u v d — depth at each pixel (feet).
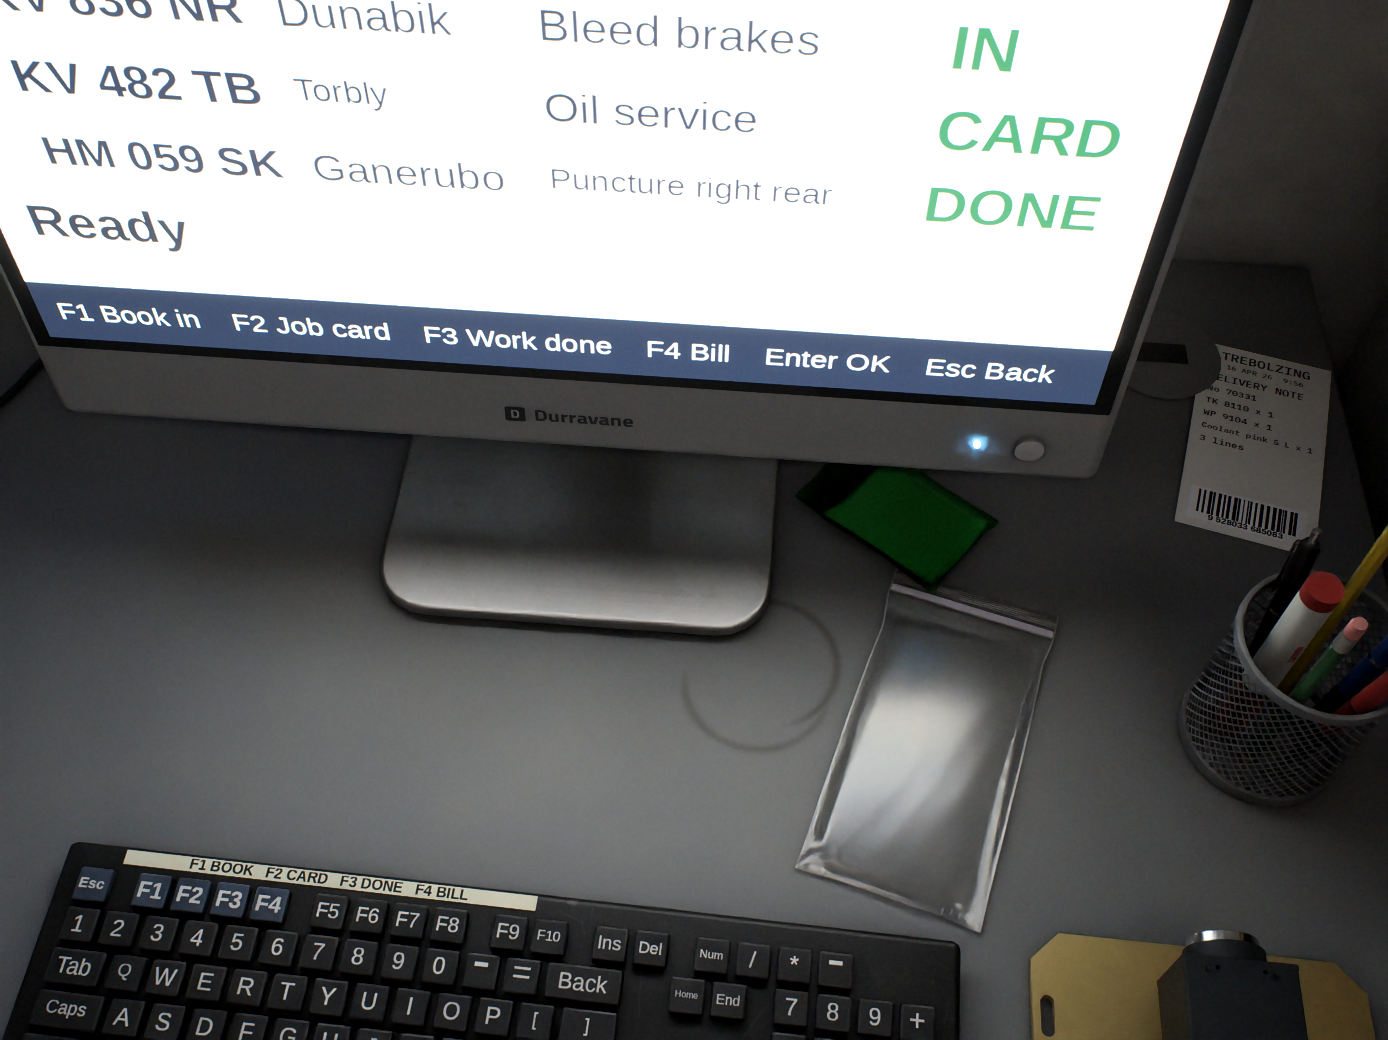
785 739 2.391
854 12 1.723
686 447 2.352
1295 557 2.119
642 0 1.733
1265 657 2.187
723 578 2.534
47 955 2.109
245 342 2.238
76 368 2.319
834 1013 2.053
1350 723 2.073
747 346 2.161
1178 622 2.535
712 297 2.091
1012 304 2.057
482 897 2.154
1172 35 1.714
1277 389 2.855
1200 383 2.860
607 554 2.562
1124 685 2.459
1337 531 2.656
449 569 2.540
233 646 2.487
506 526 2.596
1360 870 2.265
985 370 2.161
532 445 2.708
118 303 2.194
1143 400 2.841
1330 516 2.676
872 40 1.750
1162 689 2.455
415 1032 2.052
